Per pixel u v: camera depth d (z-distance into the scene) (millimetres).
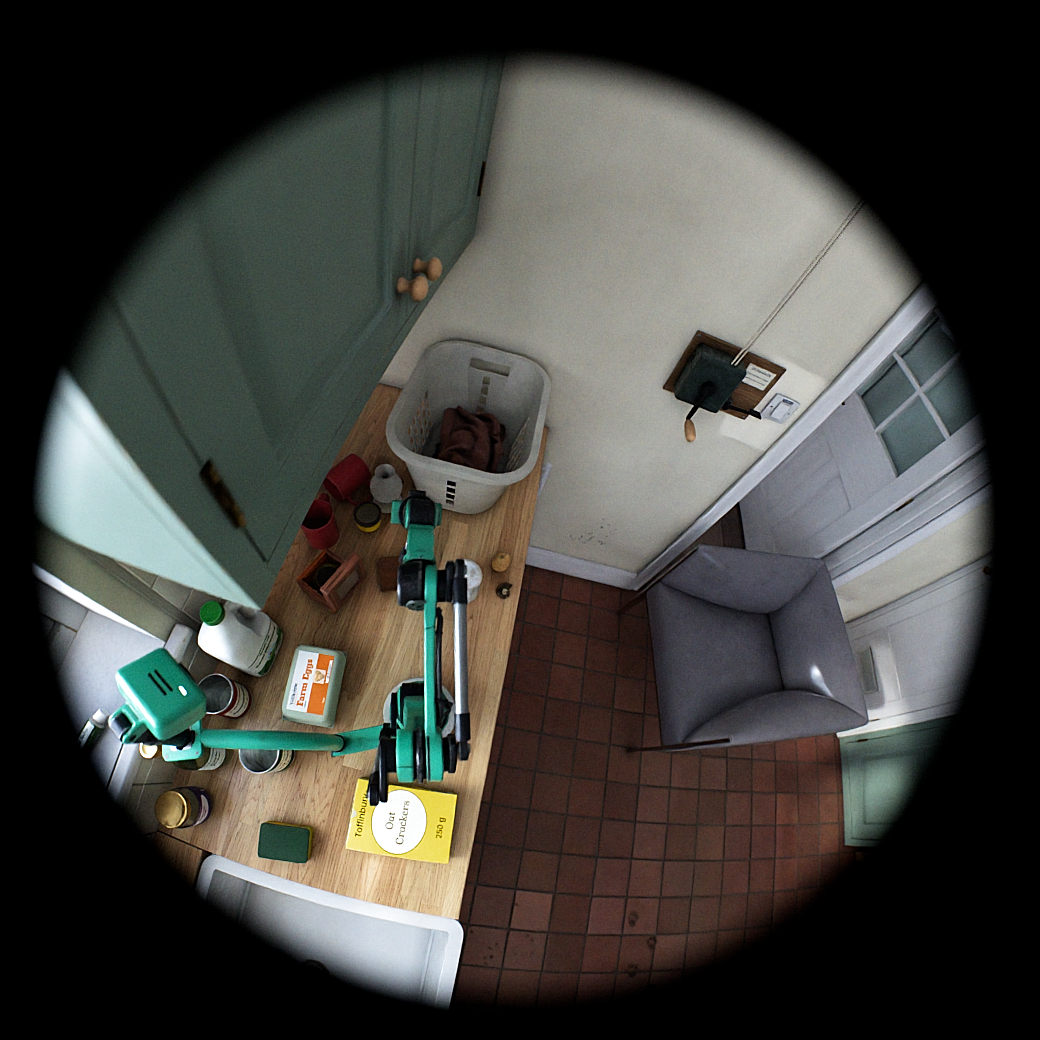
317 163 229
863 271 684
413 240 473
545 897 1326
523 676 1774
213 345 203
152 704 338
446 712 608
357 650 844
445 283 937
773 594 1484
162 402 177
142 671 356
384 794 391
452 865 670
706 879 1440
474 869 1341
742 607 1544
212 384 214
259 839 594
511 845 1412
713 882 1436
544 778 1570
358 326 425
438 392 1118
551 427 1295
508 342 1058
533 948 1216
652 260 803
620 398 1149
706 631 1509
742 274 778
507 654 910
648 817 1552
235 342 233
